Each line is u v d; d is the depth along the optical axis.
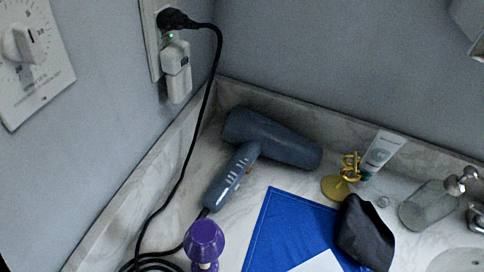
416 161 0.501
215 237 0.237
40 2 0.142
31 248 0.196
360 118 0.500
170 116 0.410
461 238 0.446
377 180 0.521
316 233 0.422
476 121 0.418
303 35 0.421
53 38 0.163
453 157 0.463
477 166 0.457
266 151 0.475
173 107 0.410
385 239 0.409
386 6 0.349
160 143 0.384
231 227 0.409
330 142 0.541
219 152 0.511
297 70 0.470
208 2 0.404
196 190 0.445
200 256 0.241
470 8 0.260
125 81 0.271
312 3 0.381
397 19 0.355
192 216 0.411
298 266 0.379
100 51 0.220
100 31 0.212
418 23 0.349
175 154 0.429
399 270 0.392
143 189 0.353
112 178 0.304
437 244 0.433
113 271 0.329
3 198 0.158
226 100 0.551
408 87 0.423
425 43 0.364
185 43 0.323
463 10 0.275
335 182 0.496
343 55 0.423
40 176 0.193
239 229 0.408
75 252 0.257
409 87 0.422
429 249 0.424
